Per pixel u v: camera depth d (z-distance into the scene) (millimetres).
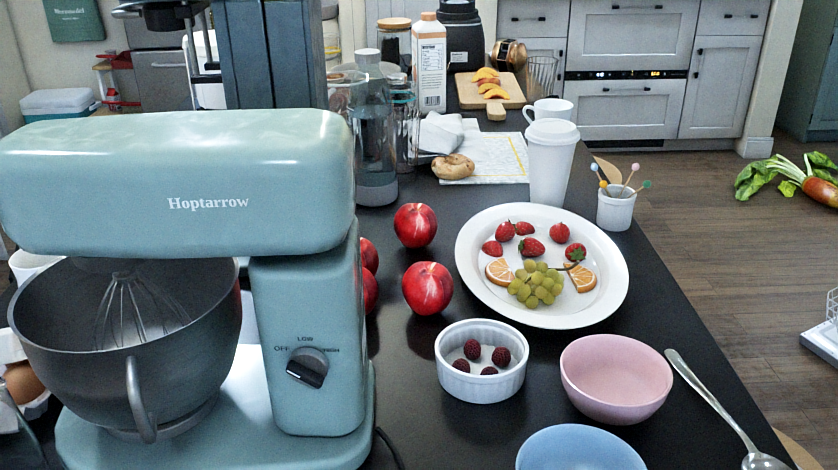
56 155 519
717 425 706
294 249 550
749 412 721
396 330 867
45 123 572
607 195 1113
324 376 599
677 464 661
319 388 591
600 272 965
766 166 3363
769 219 3063
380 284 964
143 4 869
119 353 549
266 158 512
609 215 1079
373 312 903
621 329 859
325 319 582
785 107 4077
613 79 3557
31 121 3869
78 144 526
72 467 631
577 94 3578
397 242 1072
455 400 750
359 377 639
